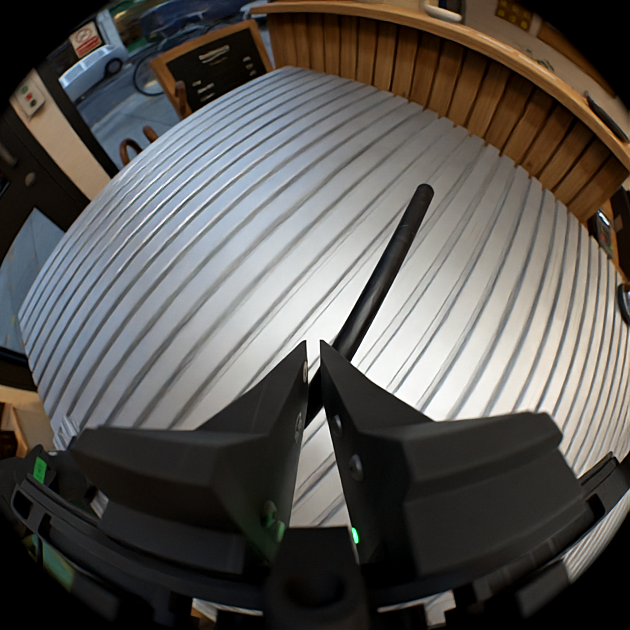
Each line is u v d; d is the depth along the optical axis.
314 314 0.271
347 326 0.105
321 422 0.239
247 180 0.317
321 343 0.098
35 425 0.759
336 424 0.066
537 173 0.381
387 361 0.242
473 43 0.214
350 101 0.375
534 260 0.268
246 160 0.330
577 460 0.182
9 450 0.503
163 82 0.636
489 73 0.271
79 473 0.167
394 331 0.262
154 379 0.244
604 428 0.186
